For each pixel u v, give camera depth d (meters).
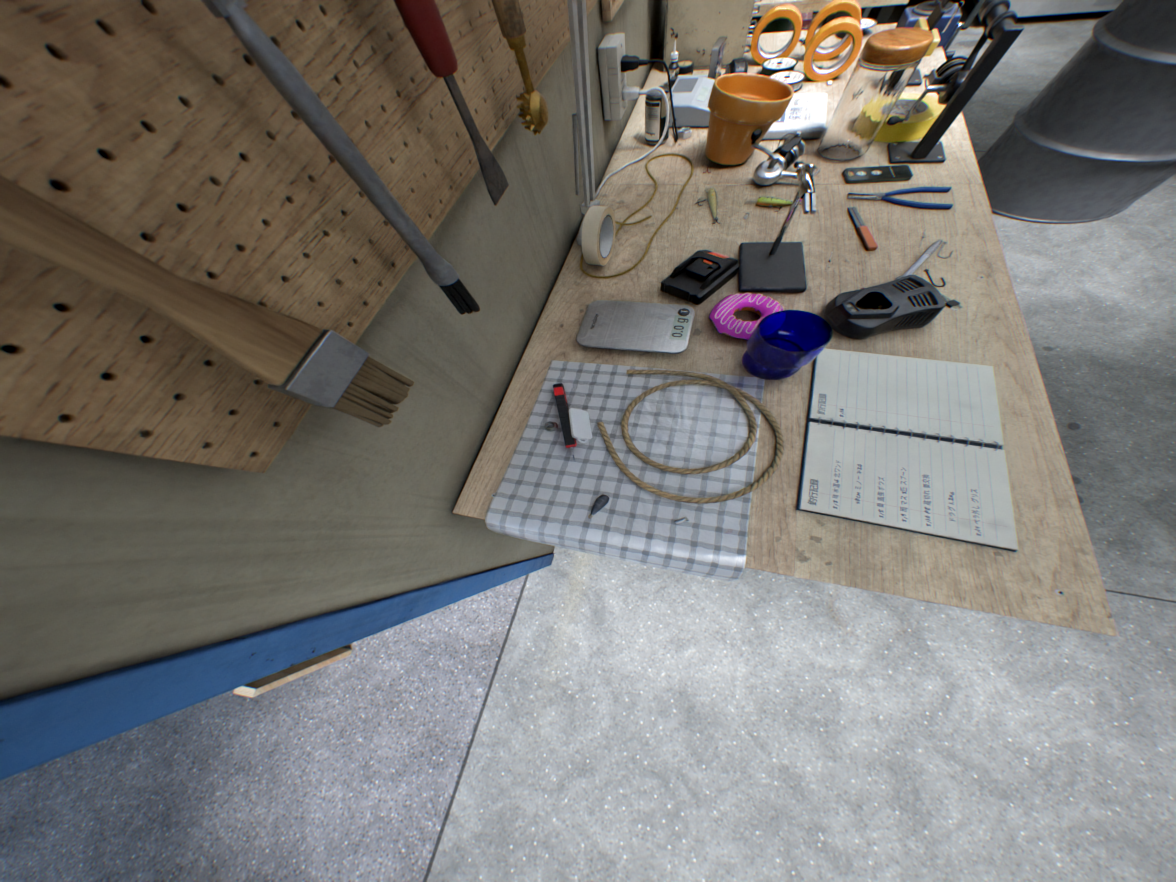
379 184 0.212
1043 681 0.855
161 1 0.143
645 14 0.862
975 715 0.842
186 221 0.163
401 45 0.247
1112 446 1.077
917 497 0.412
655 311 0.572
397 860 0.839
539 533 0.451
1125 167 1.269
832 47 0.904
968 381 0.470
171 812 0.927
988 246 0.578
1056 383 1.184
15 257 0.125
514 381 0.561
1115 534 0.974
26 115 0.121
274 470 0.248
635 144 0.835
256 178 0.185
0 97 0.116
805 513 0.425
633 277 0.636
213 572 0.225
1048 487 0.408
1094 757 0.790
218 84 0.164
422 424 0.389
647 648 0.975
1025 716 0.831
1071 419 1.126
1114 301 1.299
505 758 0.902
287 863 0.858
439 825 0.858
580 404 0.527
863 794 0.803
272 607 0.268
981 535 0.388
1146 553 0.947
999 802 0.775
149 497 0.189
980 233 0.593
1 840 0.940
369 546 0.351
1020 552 0.383
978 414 0.448
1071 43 2.110
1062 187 1.380
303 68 0.194
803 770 0.832
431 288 0.359
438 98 0.287
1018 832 0.753
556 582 1.077
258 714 1.006
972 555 0.386
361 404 0.231
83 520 0.169
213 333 0.153
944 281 0.554
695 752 0.867
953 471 0.421
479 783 0.885
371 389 0.236
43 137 0.125
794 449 0.461
